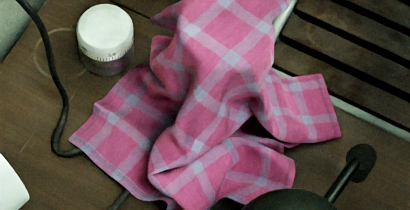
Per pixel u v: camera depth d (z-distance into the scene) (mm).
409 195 937
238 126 932
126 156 962
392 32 1046
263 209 775
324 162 960
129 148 965
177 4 906
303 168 958
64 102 984
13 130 996
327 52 1037
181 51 871
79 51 1017
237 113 929
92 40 978
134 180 952
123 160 960
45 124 998
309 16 1065
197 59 858
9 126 999
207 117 887
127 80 1019
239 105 925
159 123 991
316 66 1028
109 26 983
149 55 1035
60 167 972
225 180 955
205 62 855
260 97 884
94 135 982
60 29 1058
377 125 982
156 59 923
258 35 863
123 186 958
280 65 1031
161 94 989
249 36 863
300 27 1055
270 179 935
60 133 983
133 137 967
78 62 1035
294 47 1090
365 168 801
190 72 888
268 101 905
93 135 982
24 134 993
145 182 955
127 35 982
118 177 953
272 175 935
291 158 965
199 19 877
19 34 1133
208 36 866
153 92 994
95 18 989
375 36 1044
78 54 1040
